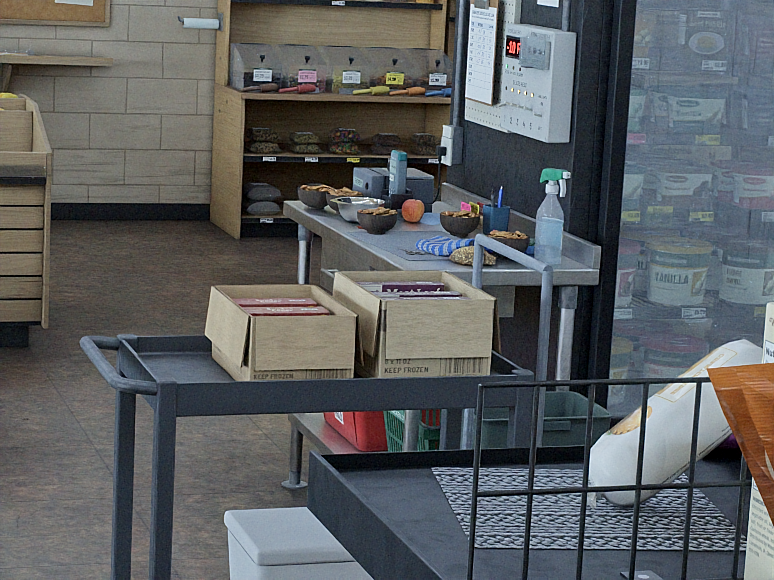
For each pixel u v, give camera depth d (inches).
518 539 58.97
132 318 345.96
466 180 246.01
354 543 61.04
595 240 217.65
